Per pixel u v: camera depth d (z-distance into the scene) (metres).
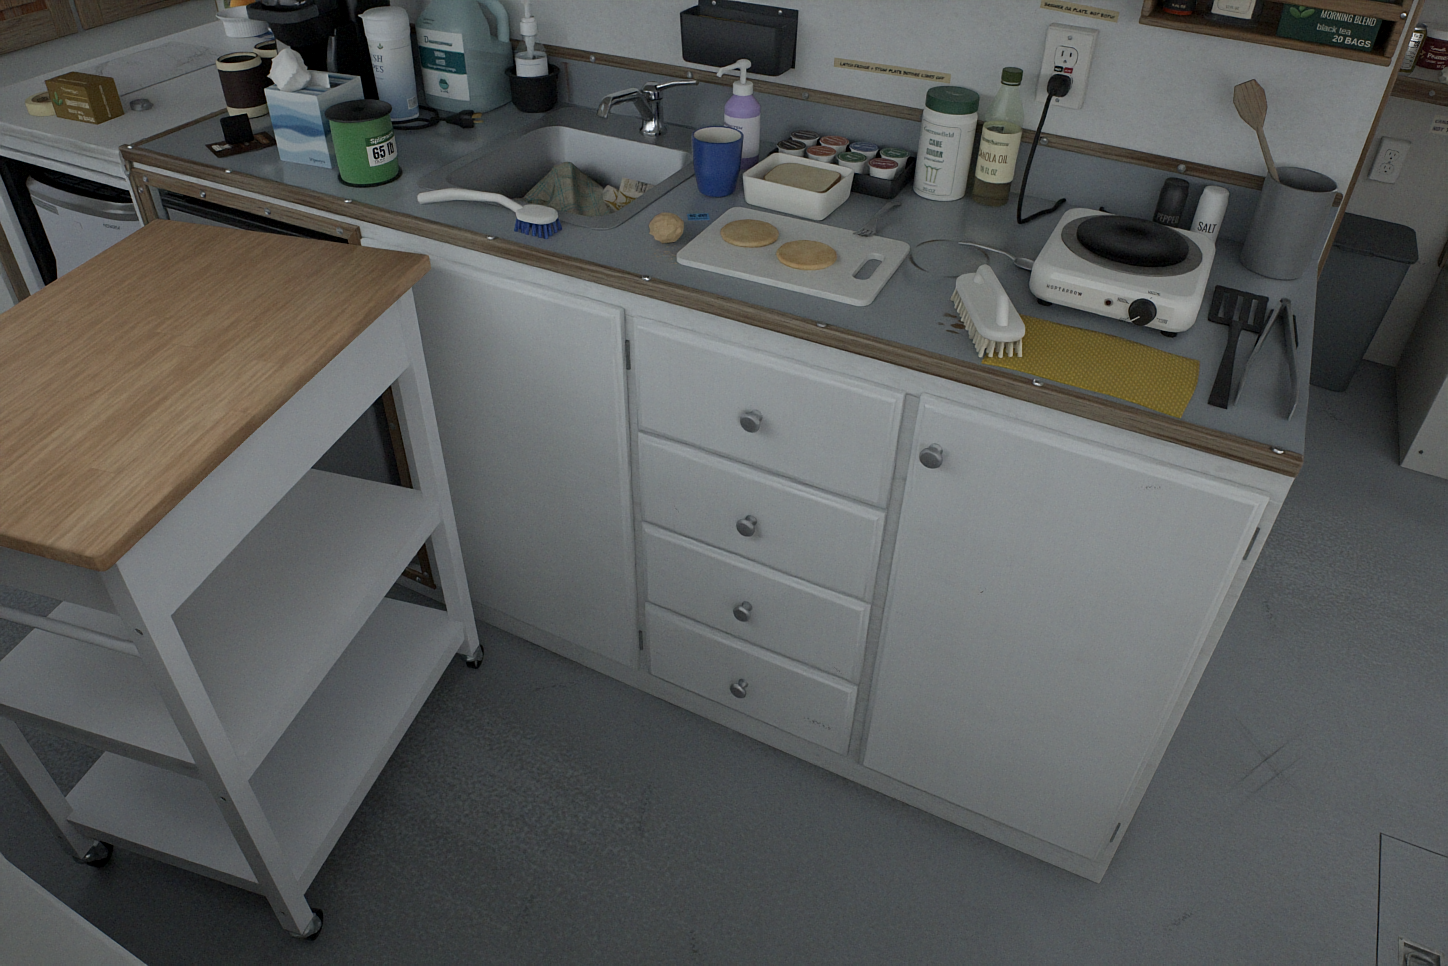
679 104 1.921
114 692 1.391
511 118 1.958
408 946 1.588
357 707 1.757
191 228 1.576
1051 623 1.405
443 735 1.916
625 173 1.910
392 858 1.710
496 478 1.816
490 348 1.632
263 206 1.722
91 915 1.605
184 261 1.485
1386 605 2.232
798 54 1.763
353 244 1.667
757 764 1.880
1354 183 1.494
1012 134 1.584
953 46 1.632
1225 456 1.155
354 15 1.888
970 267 1.485
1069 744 1.518
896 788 1.806
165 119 1.951
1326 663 2.093
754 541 1.593
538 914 1.638
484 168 1.807
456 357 1.684
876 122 1.760
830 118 1.796
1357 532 2.431
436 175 1.720
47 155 1.967
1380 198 2.821
